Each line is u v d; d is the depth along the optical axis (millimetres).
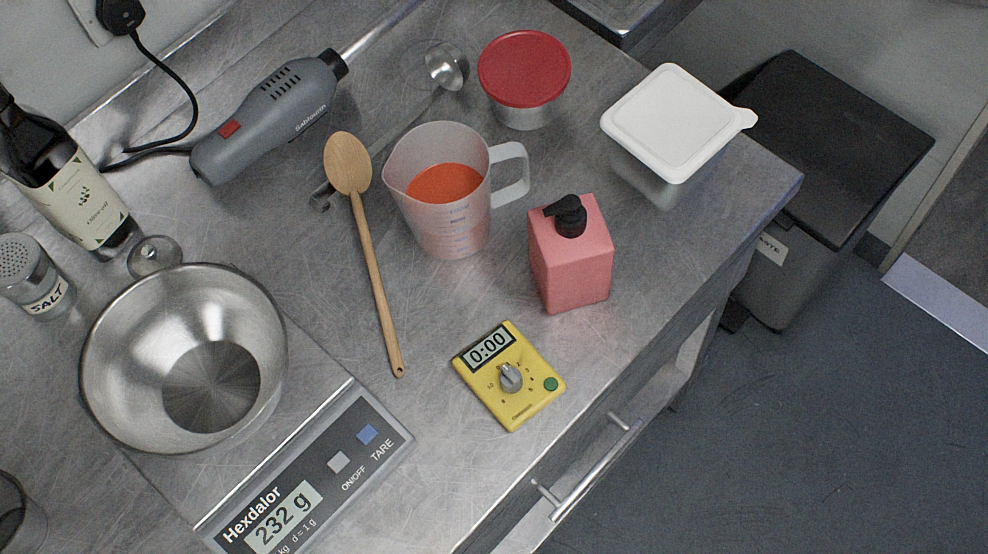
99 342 995
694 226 1190
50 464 1093
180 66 1257
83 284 1192
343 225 1213
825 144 1682
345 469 1036
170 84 1263
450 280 1172
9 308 1182
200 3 1239
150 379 1044
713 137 1119
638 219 1198
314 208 1211
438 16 1354
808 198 1653
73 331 1164
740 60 1981
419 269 1181
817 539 1895
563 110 1275
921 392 2016
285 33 1353
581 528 1924
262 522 1009
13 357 1153
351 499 1031
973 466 1944
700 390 2039
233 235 1213
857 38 1710
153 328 1050
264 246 1204
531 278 1169
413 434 1089
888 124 1709
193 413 1035
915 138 1697
